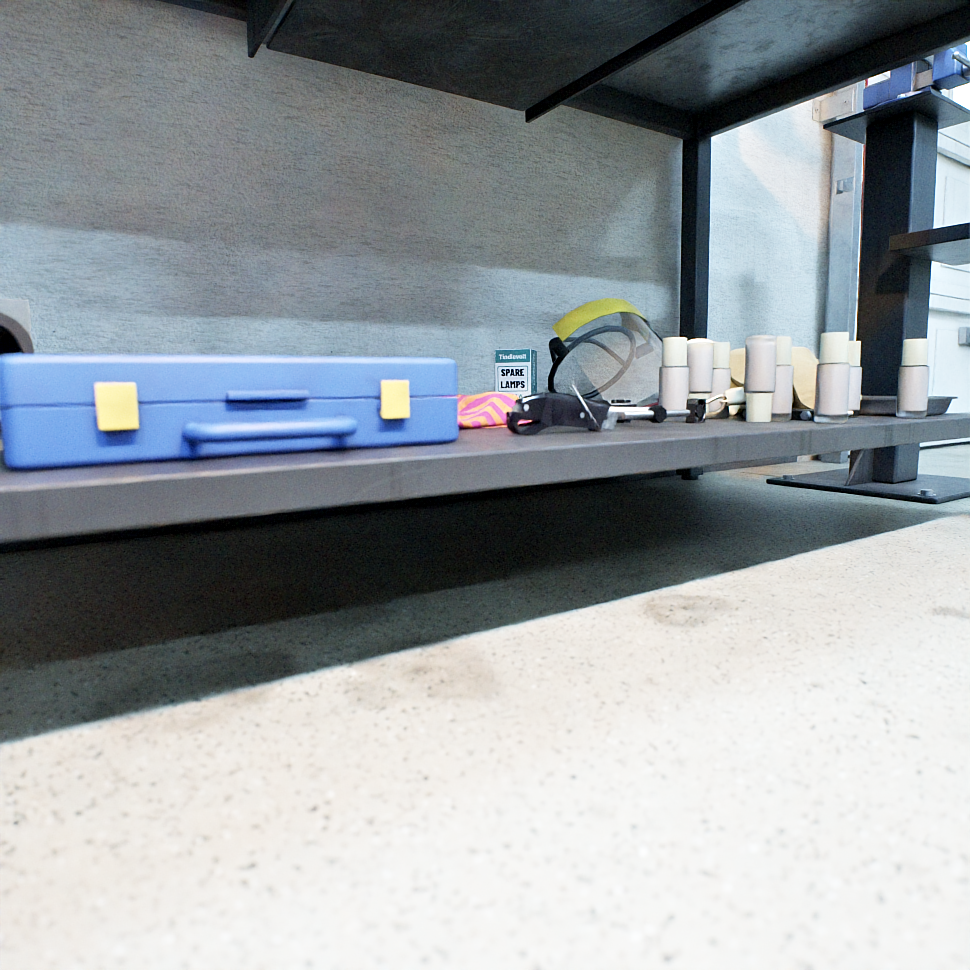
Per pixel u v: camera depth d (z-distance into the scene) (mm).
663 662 555
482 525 1136
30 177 939
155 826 348
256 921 283
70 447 432
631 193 1552
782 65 1282
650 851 325
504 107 1345
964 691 486
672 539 1009
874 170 1421
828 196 1972
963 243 1246
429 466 487
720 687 506
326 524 1164
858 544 955
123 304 1024
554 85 1148
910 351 952
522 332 1432
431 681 526
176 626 657
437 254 1303
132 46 986
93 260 995
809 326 1989
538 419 691
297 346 1178
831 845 325
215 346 1105
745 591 744
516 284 1410
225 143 1075
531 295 1434
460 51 1026
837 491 1429
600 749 422
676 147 1613
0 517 350
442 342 1332
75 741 435
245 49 1072
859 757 403
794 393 1033
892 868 307
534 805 365
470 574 834
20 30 909
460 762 409
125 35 979
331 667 555
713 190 1700
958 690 488
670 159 1607
